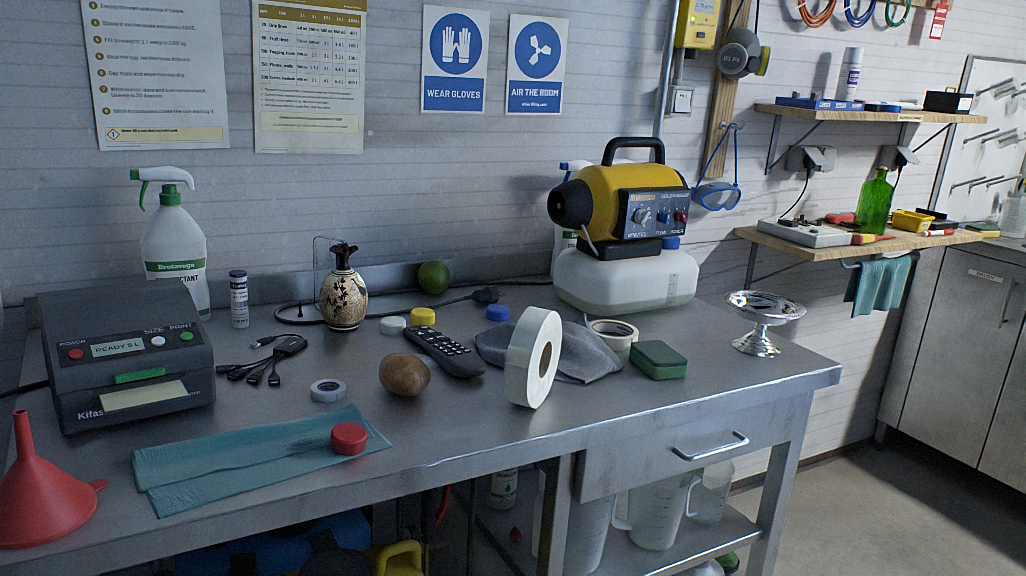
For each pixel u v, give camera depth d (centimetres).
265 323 132.0
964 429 247.4
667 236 146.0
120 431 94.0
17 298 122.7
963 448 248.3
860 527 231.5
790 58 196.3
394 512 177.1
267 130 134.2
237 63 128.4
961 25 229.5
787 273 224.6
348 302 127.0
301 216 142.7
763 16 186.7
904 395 265.3
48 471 75.4
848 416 269.1
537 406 107.9
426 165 152.6
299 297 144.3
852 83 199.6
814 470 262.6
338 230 147.4
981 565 217.6
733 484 245.3
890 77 219.9
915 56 222.8
